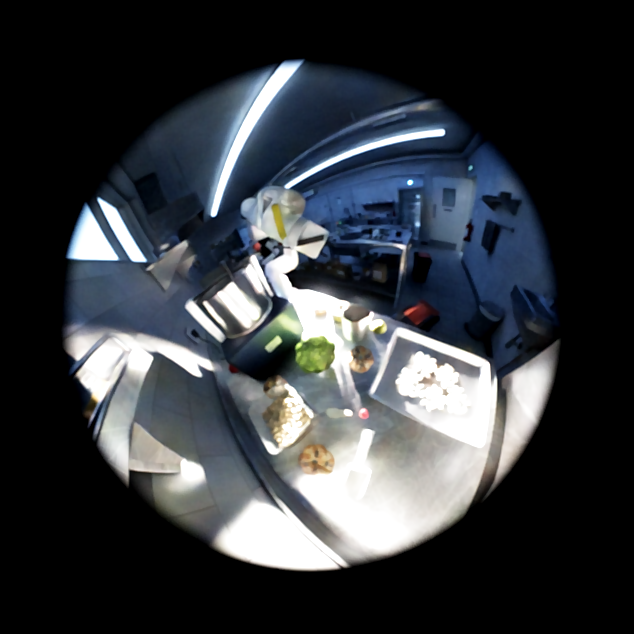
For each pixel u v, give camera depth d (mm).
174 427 120
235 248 4061
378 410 266
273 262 537
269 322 386
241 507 69
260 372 414
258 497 107
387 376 322
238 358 335
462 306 1161
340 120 659
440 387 231
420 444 162
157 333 250
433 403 210
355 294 2063
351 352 397
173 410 148
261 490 129
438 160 1083
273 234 241
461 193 1216
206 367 427
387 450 185
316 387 369
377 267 1670
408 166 1701
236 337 365
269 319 390
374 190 2857
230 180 1561
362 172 2609
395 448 181
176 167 527
